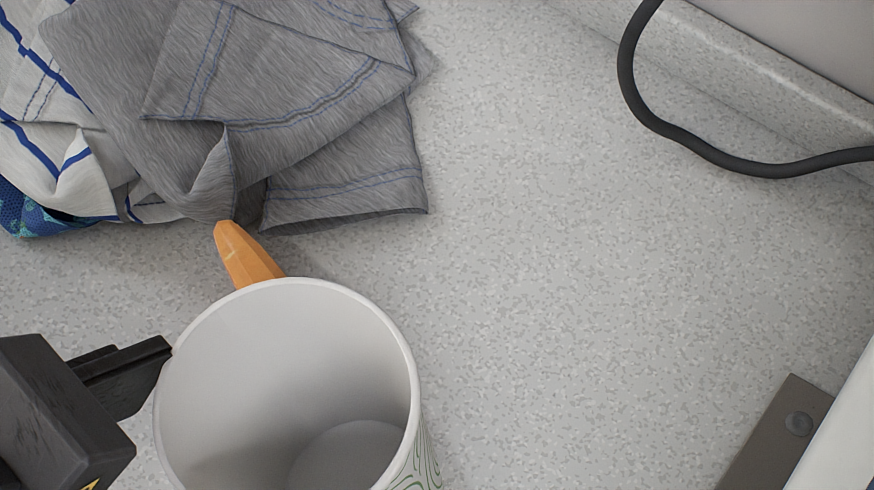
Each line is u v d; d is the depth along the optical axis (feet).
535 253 3.469
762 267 3.486
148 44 3.480
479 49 3.636
